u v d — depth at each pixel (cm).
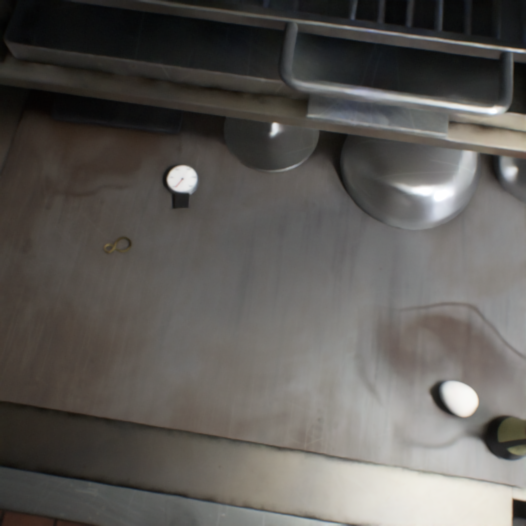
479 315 87.4
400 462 80.2
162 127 96.7
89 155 95.8
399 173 86.7
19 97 96.4
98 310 86.9
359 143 90.0
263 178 94.8
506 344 86.0
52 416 84.2
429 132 47.2
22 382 83.2
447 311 87.6
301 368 84.4
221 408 82.3
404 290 88.6
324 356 85.0
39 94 99.7
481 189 94.6
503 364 84.9
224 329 86.2
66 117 97.1
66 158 95.5
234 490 81.1
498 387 83.8
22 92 97.1
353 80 51.3
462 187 87.8
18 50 50.2
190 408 82.3
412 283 89.0
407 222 90.0
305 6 54.1
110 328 86.0
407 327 86.7
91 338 85.5
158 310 87.0
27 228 91.2
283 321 86.7
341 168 94.8
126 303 87.3
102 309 87.0
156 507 77.2
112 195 93.4
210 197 93.5
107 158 95.5
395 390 83.5
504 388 83.7
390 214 89.6
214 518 76.9
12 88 93.7
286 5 54.1
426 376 84.2
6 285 88.1
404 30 41.5
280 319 86.8
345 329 86.4
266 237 91.3
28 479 78.2
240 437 81.0
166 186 94.0
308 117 47.7
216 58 51.9
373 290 88.6
